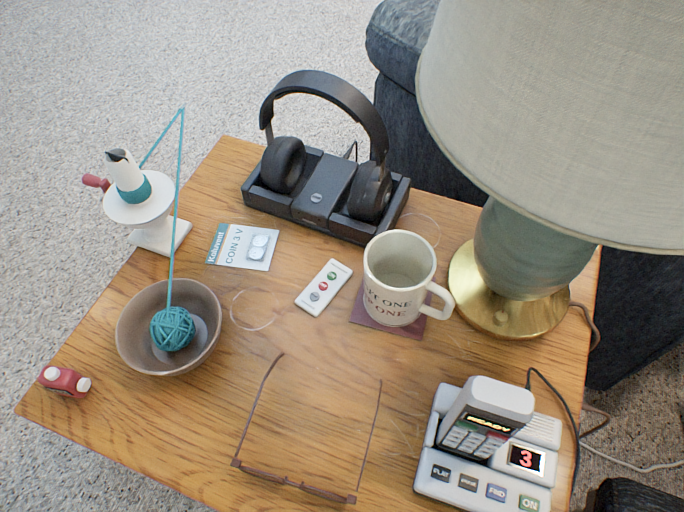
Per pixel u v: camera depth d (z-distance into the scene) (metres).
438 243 0.685
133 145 1.649
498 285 0.551
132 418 0.556
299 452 0.533
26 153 1.635
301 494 0.510
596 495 0.820
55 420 0.556
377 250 0.589
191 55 1.926
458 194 1.006
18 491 1.060
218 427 0.549
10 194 1.534
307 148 0.734
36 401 0.568
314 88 0.540
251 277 0.658
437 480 0.485
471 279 0.626
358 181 0.631
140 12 2.102
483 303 0.608
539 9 0.244
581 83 0.247
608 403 1.149
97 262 1.388
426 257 0.576
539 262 0.485
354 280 0.653
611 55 0.231
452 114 0.329
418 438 0.540
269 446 0.537
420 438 0.540
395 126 1.043
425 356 0.593
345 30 2.008
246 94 1.790
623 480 0.777
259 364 0.590
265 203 0.695
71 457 1.097
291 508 0.503
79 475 1.076
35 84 1.838
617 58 0.230
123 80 1.844
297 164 0.722
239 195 0.739
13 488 1.063
